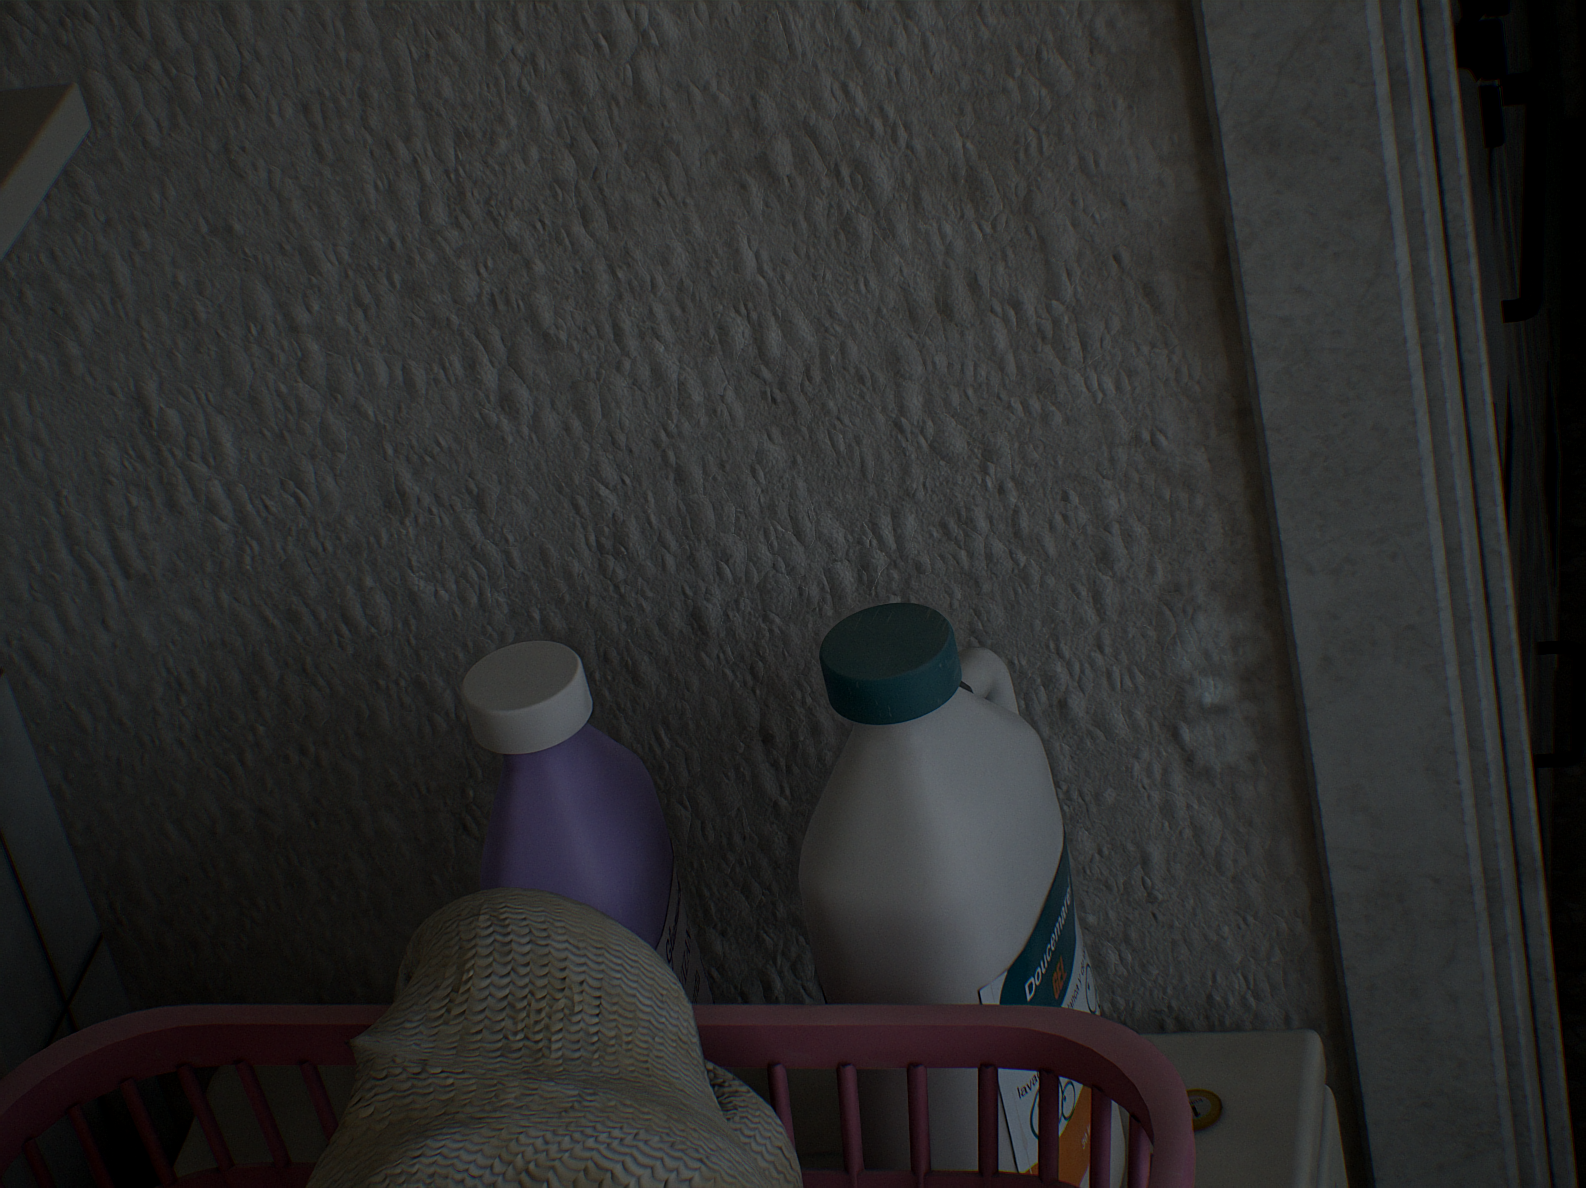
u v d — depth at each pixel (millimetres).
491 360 1520
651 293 1489
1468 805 1550
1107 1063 1295
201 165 1491
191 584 1612
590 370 1515
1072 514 1515
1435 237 1427
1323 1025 1645
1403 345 1429
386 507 1571
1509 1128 1647
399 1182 1140
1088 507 1512
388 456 1556
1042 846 1429
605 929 1313
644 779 1503
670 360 1505
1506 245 2796
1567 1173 1728
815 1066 1350
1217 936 1626
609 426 1529
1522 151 3071
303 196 1491
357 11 1439
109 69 1473
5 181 1230
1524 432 2870
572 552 1568
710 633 1580
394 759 1648
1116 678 1557
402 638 1609
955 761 1392
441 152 1468
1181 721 1564
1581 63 3827
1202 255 1437
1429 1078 1634
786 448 1520
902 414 1501
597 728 1619
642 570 1567
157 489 1586
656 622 1581
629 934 1325
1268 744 1563
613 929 1317
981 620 1552
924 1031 1329
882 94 1421
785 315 1484
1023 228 1444
